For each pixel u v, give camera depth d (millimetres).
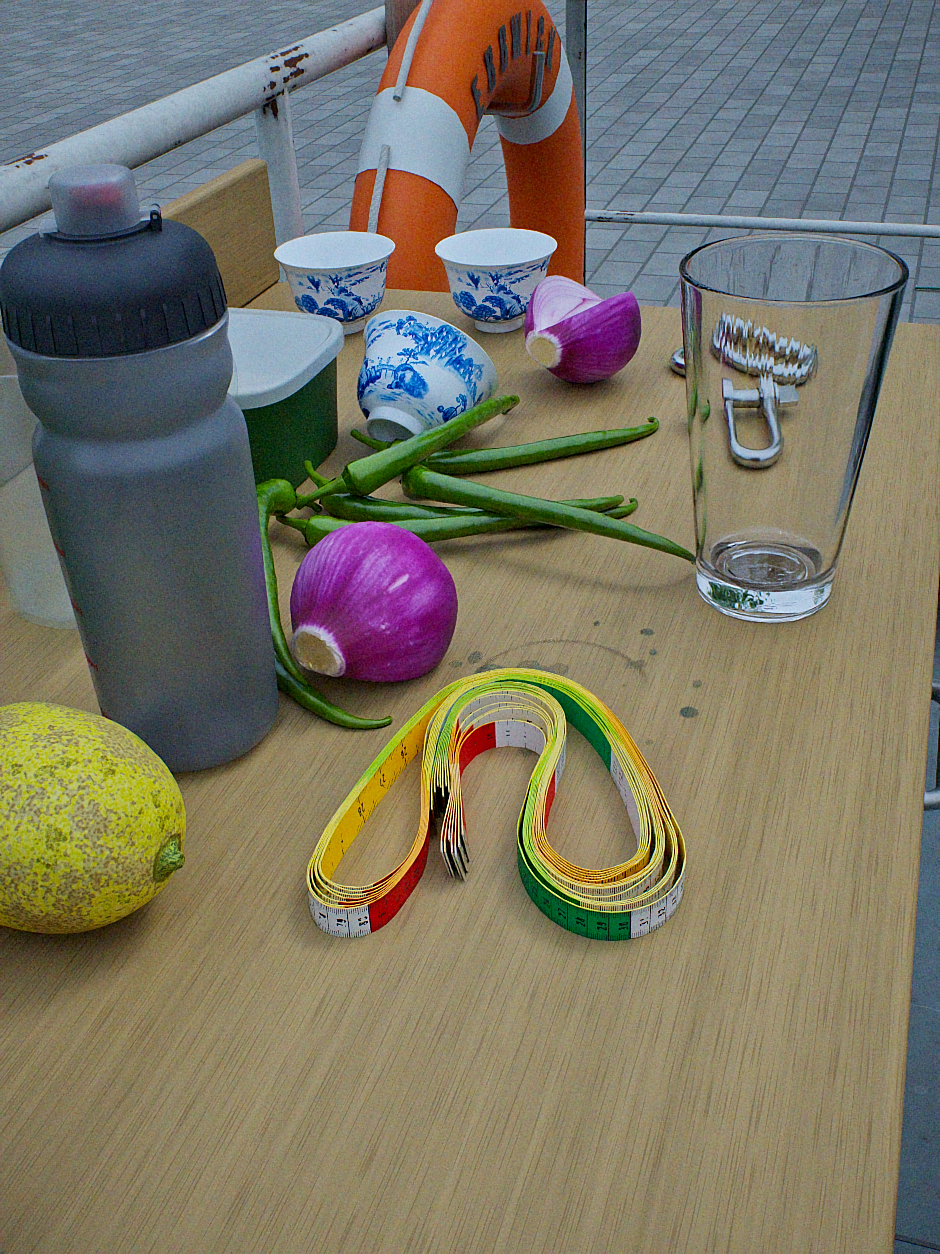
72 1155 370
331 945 433
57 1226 352
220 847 475
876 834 466
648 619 590
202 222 893
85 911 410
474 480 714
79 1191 361
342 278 869
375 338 726
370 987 417
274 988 418
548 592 613
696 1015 402
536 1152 365
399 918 442
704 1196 351
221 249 922
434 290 1142
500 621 594
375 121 1121
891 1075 381
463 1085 384
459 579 627
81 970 428
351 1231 347
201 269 423
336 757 516
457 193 1161
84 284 403
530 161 1485
